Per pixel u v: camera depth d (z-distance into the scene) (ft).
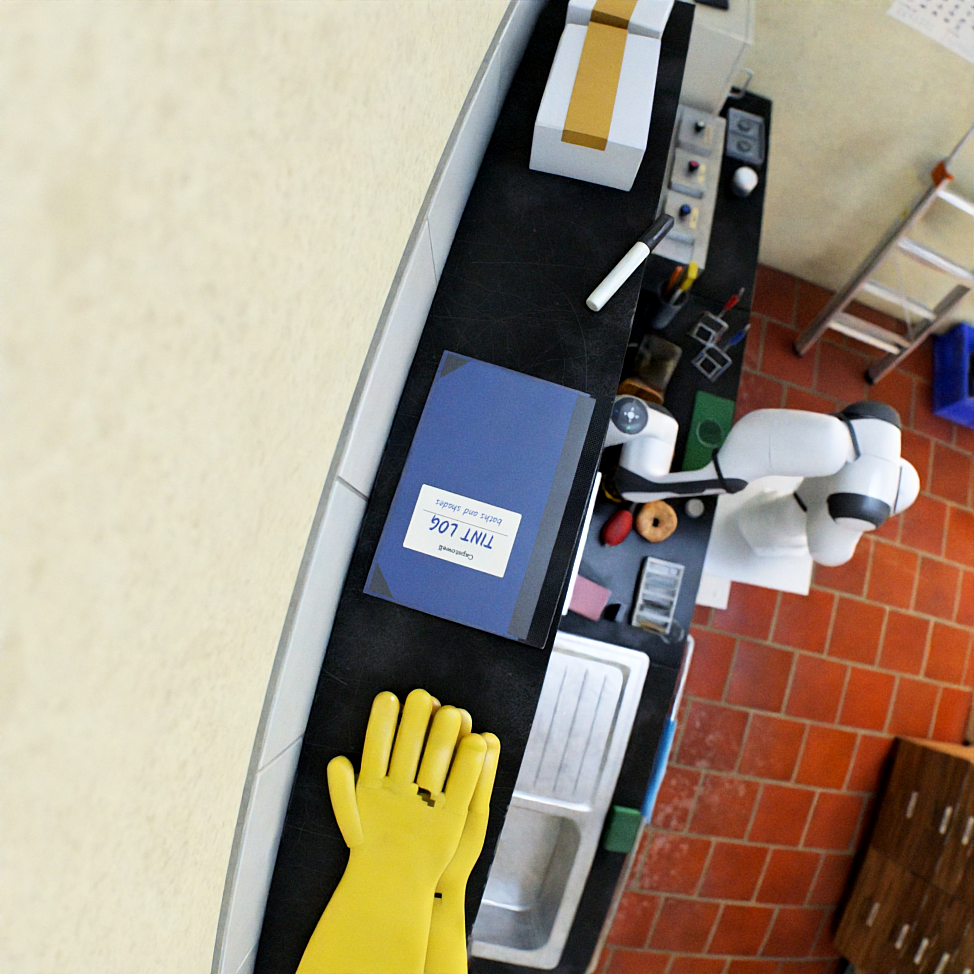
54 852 0.466
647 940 6.376
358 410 1.227
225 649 0.876
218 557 0.780
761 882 6.526
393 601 1.463
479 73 1.356
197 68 0.410
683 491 3.266
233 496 0.782
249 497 0.838
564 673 4.067
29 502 0.390
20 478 0.374
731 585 7.035
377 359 1.245
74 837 0.506
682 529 4.230
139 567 0.581
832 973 6.331
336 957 1.309
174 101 0.403
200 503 0.691
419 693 1.430
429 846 1.375
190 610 0.728
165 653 0.679
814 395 7.434
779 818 6.653
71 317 0.385
